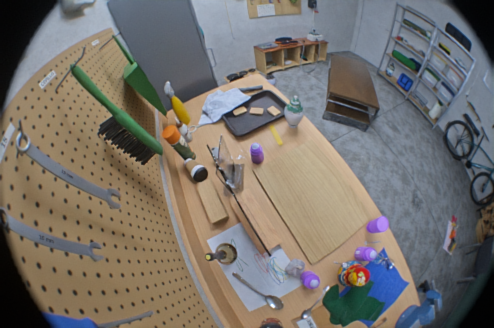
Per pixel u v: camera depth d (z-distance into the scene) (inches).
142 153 12.52
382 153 60.61
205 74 34.63
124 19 13.31
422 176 51.74
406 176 53.61
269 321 13.16
